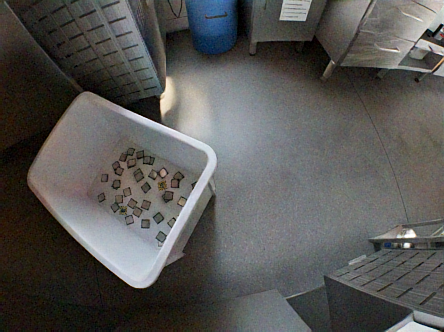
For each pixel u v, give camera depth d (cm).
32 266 62.8
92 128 66.8
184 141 48.2
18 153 84.2
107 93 67.9
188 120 87.5
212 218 73.2
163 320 40.2
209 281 65.2
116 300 61.3
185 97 92.0
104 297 61.4
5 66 34.8
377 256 50.8
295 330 27.1
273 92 92.6
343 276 46.7
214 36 89.4
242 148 82.6
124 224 71.9
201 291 63.9
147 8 56.7
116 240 52.4
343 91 93.9
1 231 67.2
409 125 87.6
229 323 35.7
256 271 66.3
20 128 63.9
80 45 44.3
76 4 32.0
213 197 75.9
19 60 36.5
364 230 69.8
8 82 40.6
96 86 62.5
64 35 38.7
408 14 43.6
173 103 90.9
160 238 69.5
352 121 87.4
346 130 85.6
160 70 71.5
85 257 66.7
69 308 43.3
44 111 62.0
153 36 64.1
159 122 87.4
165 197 74.8
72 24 36.8
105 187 77.0
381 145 83.0
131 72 62.0
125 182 77.8
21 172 79.8
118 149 83.0
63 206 48.0
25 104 53.6
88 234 43.6
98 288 62.5
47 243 67.6
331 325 47.1
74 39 41.5
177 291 63.7
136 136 68.3
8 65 35.3
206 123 86.8
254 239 70.4
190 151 52.1
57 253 66.4
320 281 63.9
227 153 81.9
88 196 75.6
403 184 75.9
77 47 44.5
